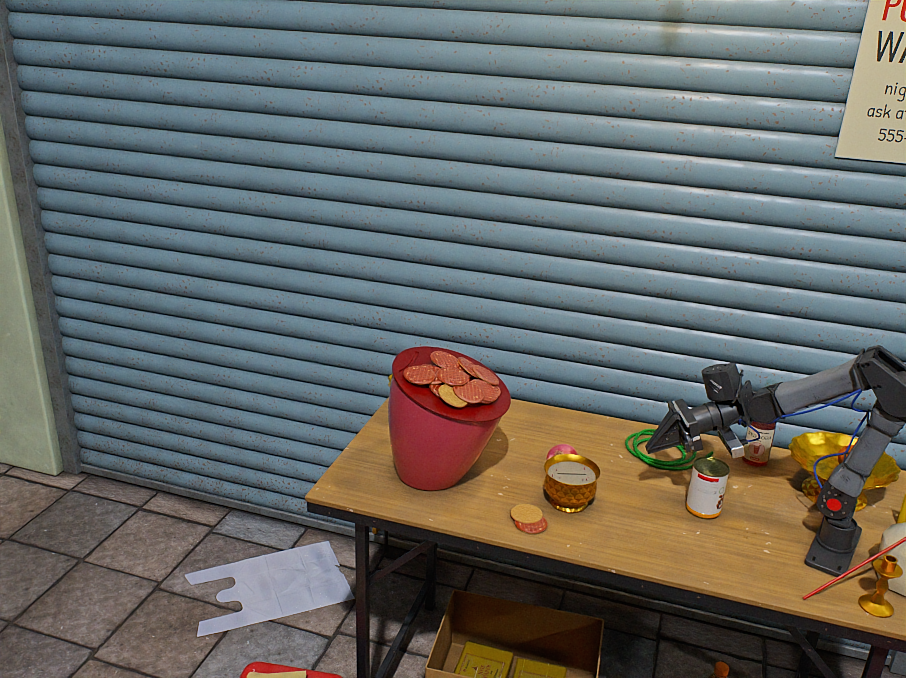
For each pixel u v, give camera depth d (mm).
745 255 2121
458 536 1727
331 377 2648
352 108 2285
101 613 2498
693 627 2534
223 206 2534
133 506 2990
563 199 2208
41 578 2627
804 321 2137
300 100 2325
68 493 3036
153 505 2990
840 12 1849
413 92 2218
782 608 1556
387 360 2562
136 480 3087
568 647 2333
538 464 1964
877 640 1523
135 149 2559
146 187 2593
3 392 3037
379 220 2388
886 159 1927
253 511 2964
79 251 2770
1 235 2756
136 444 3042
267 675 1881
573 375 2384
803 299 2109
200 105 2435
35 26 2496
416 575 2702
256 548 2796
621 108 2070
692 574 1628
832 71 1904
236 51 2331
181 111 2456
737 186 2056
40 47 2521
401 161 2303
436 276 2401
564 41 2052
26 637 2402
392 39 2191
